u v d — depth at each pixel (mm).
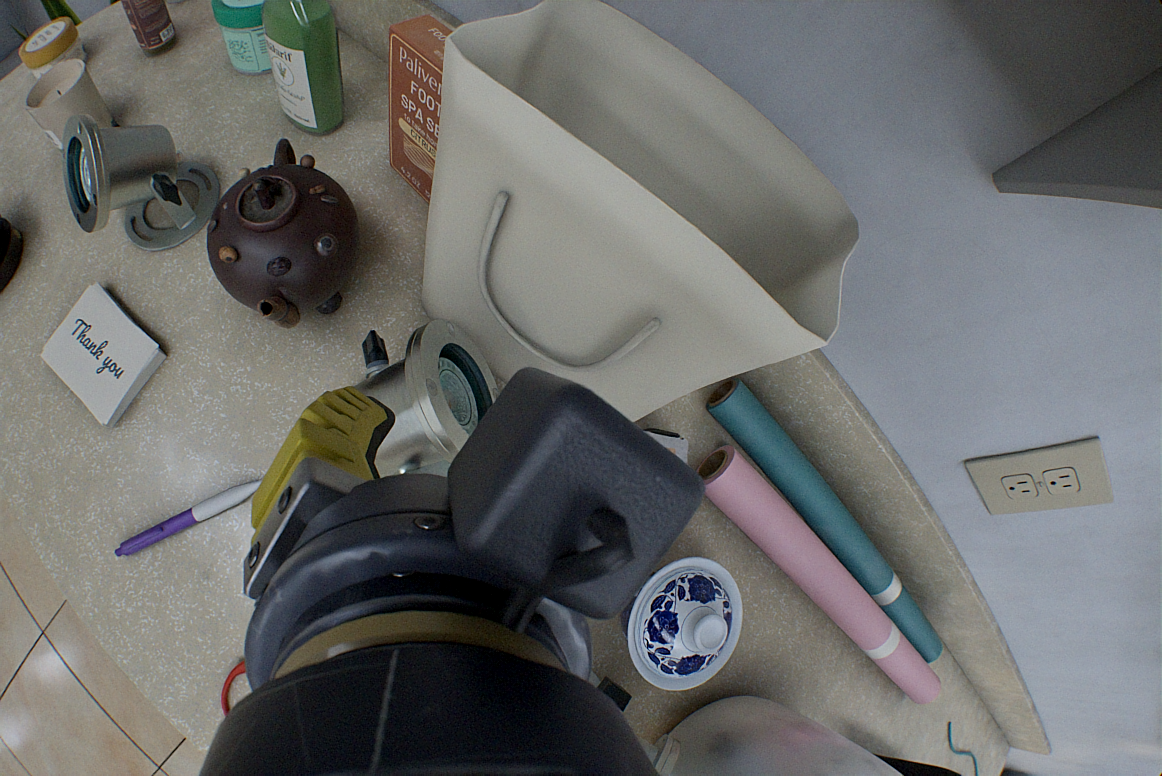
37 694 577
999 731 467
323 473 61
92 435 231
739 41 207
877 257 247
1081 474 196
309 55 311
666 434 336
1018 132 132
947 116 156
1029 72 108
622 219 142
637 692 313
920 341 261
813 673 367
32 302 226
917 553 382
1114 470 172
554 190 148
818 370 333
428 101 261
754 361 165
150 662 207
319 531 50
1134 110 66
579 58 191
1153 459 141
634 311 181
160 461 248
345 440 84
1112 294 132
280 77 286
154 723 716
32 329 223
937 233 204
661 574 278
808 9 167
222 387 277
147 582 223
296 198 225
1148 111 58
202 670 220
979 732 444
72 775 536
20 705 533
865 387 327
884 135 190
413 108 277
